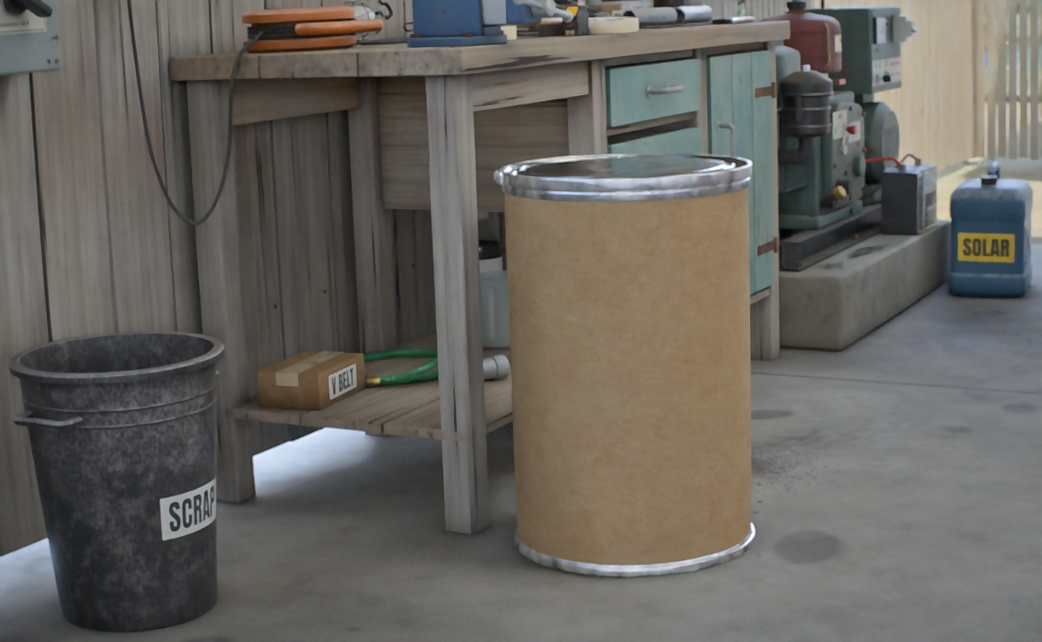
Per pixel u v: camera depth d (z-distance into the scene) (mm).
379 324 3757
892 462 3453
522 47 3084
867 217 5234
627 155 3123
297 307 3615
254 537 3120
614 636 2581
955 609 2622
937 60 8206
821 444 3612
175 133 3227
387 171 3712
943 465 3415
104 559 2620
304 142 3601
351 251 3783
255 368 3497
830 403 3961
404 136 3676
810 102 4442
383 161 3712
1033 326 4742
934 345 4544
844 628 2570
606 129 3482
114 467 2581
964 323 4819
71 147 2975
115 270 3100
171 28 3194
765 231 4315
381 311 3753
